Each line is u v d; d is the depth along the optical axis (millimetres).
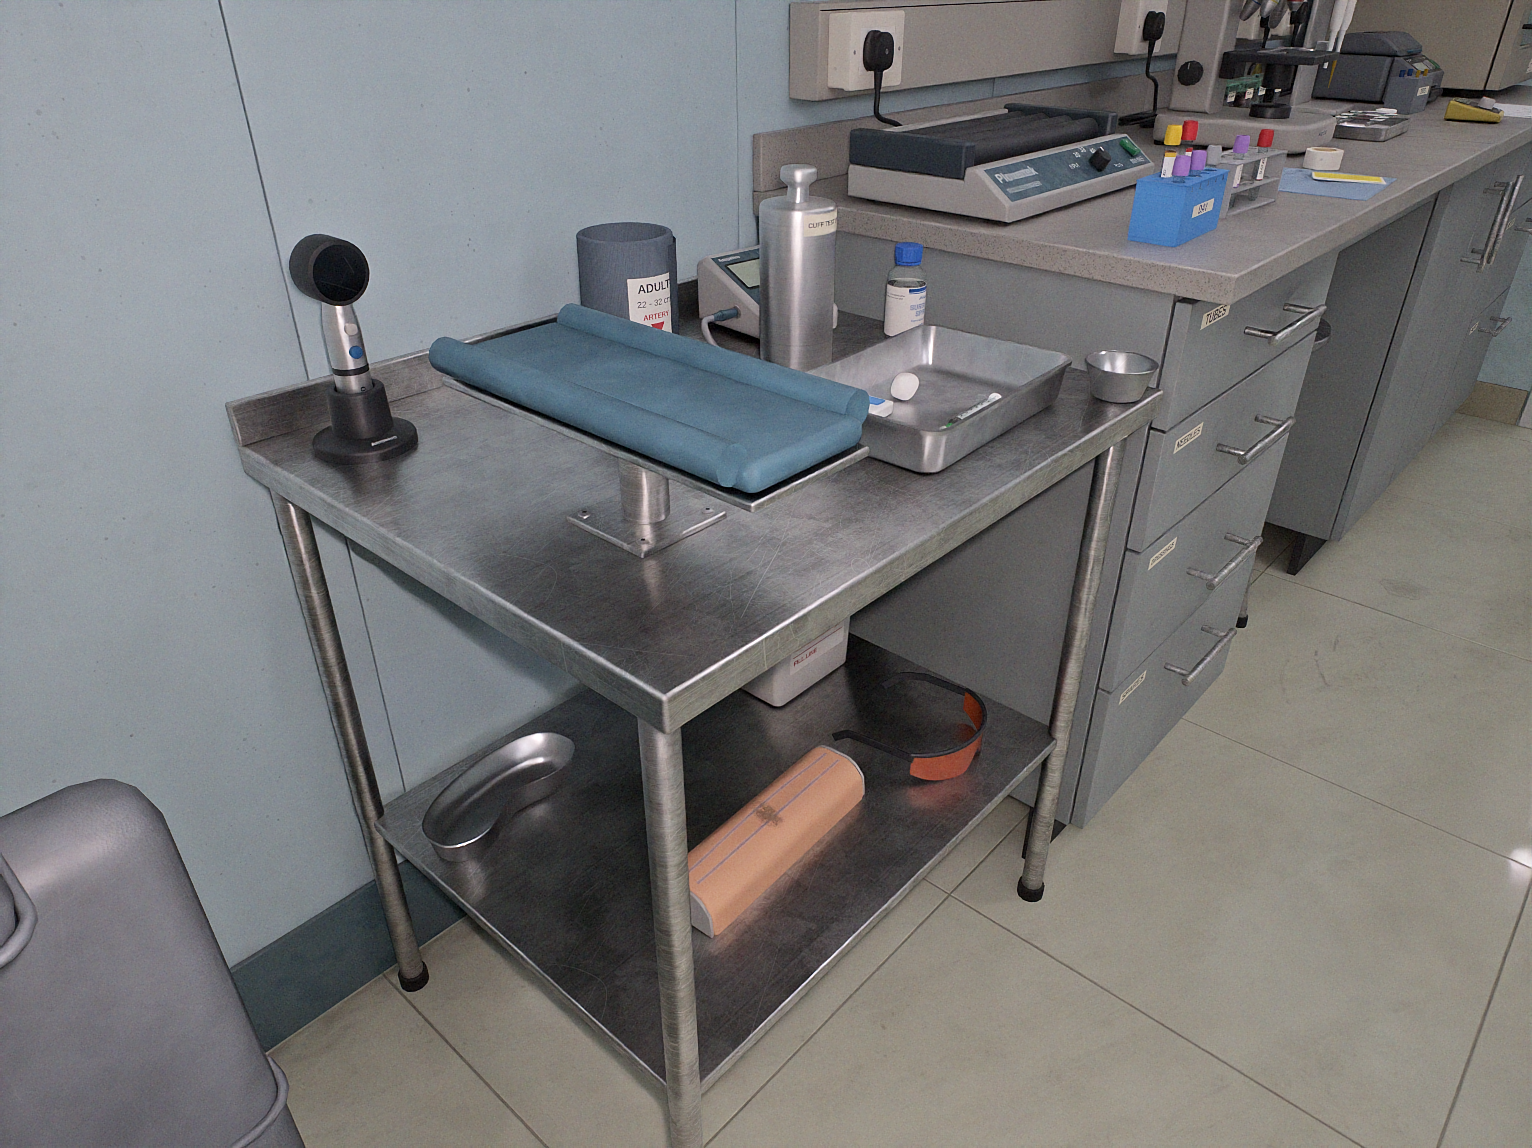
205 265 900
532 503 845
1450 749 1720
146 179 844
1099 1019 1281
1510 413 2916
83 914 408
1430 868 1494
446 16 982
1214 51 1646
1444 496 2534
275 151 910
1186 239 1112
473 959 1356
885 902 1072
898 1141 1148
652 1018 954
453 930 1397
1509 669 1914
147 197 849
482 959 1356
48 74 774
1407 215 1824
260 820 1133
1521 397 2885
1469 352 2561
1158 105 2114
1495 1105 1184
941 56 1478
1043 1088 1202
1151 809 1597
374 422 918
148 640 974
